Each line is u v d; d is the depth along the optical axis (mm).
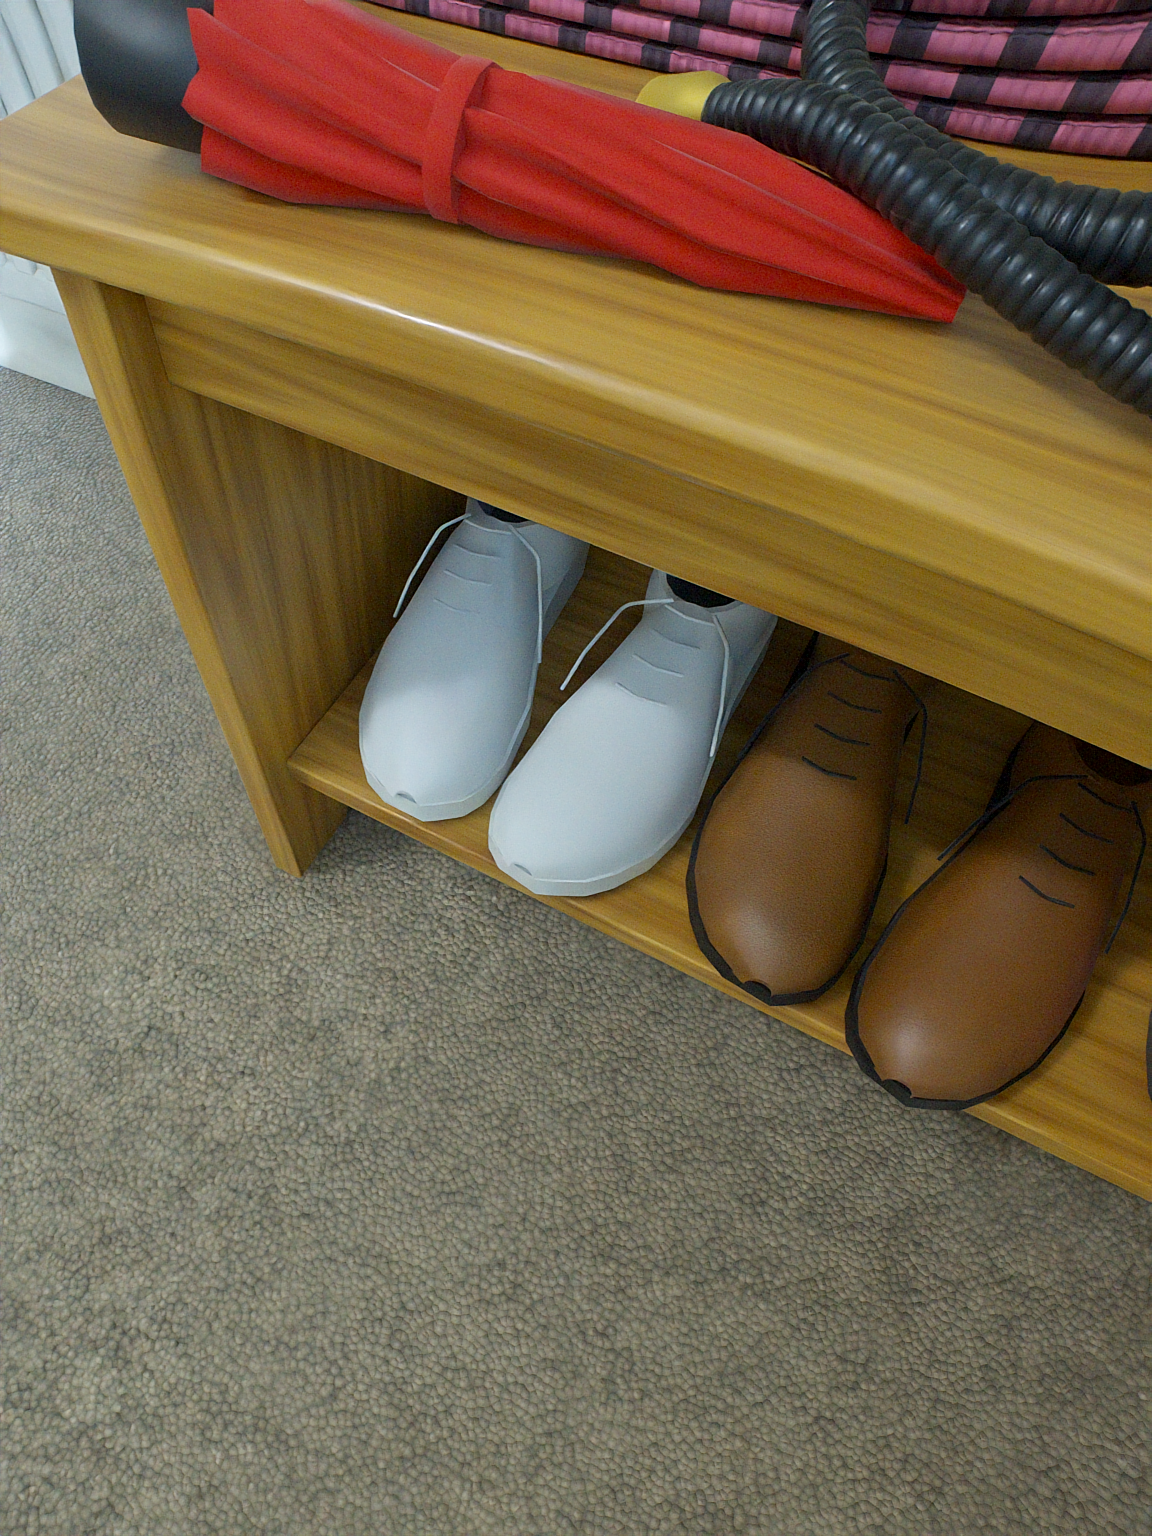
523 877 524
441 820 562
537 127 245
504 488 323
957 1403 513
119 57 262
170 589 453
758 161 235
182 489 404
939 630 280
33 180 294
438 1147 588
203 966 648
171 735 742
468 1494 496
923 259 236
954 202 215
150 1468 502
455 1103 601
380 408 324
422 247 269
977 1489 493
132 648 786
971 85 292
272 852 666
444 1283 550
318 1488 498
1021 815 490
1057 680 271
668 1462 503
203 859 688
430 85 246
